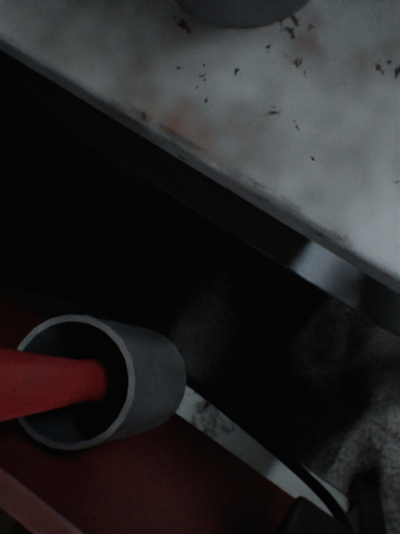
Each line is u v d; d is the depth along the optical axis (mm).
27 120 970
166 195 1219
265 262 1171
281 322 1153
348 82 261
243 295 1171
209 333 1174
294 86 265
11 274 1171
